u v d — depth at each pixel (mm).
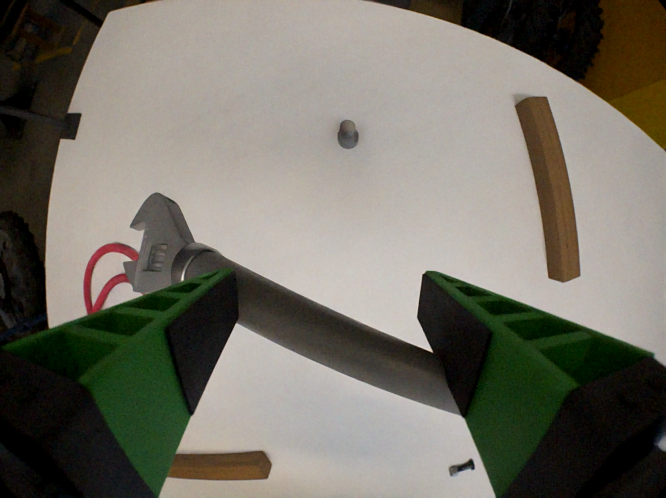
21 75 1294
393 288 434
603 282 414
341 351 81
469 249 423
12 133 1338
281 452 477
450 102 401
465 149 408
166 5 398
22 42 1255
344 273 435
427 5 970
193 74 413
